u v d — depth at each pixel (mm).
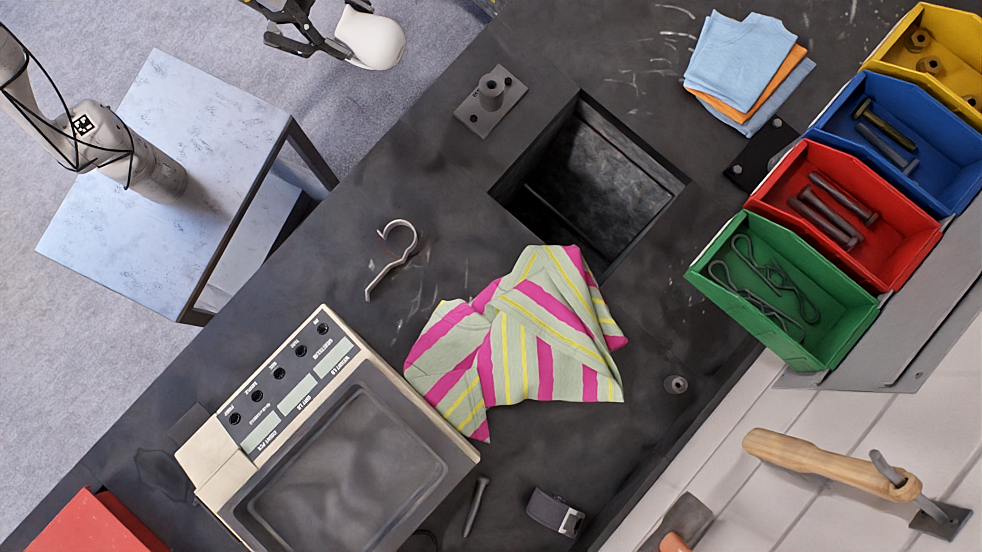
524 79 1301
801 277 935
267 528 1080
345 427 1103
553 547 1193
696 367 1234
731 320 1245
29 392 2107
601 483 1207
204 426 1170
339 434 1101
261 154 1478
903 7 1324
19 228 2171
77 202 1463
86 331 2132
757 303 923
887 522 560
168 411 1219
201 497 1109
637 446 1216
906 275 861
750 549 711
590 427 1219
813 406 834
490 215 1267
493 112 1280
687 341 1240
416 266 1254
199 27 2260
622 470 1210
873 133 951
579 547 1149
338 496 1089
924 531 513
